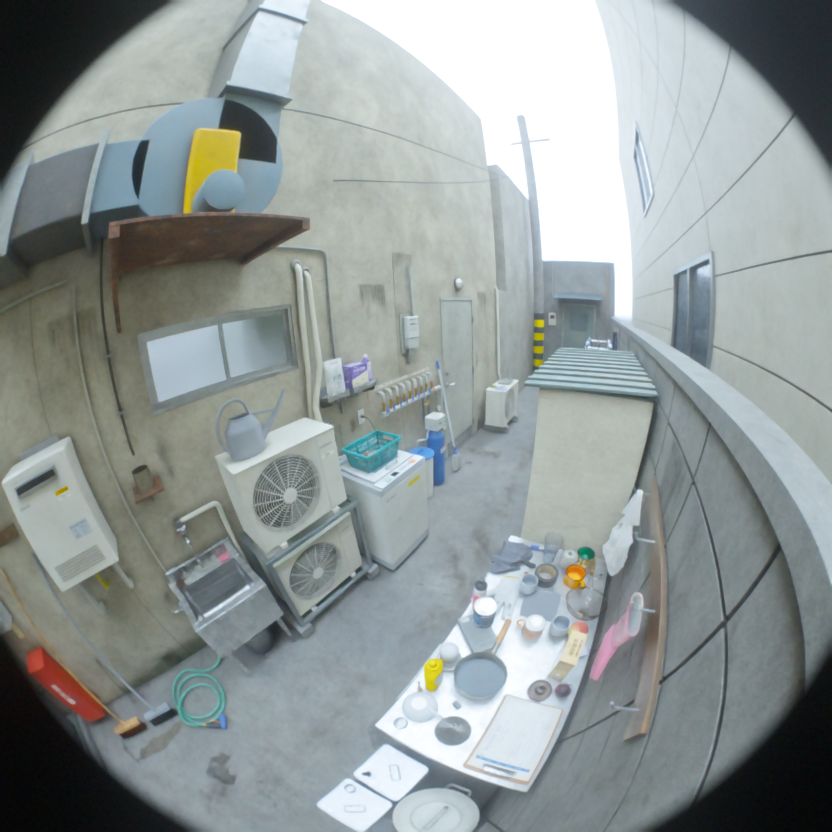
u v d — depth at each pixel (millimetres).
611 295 6084
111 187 417
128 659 708
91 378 772
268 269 1535
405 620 1736
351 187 1883
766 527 160
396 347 2709
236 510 1441
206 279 1224
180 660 1064
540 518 1430
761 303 596
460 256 3463
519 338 6072
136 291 902
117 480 923
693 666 177
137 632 851
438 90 2403
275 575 1371
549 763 378
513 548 1349
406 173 2350
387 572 2177
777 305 470
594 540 1275
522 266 5807
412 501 2221
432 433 3160
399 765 606
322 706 1072
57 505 495
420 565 2240
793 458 164
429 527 2688
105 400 854
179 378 1228
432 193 2756
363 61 1420
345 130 1641
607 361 1558
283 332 1780
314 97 1290
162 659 943
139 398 1023
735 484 276
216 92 628
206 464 1395
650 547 625
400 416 2921
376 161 2006
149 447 1090
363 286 2233
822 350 226
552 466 1314
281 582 1407
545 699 607
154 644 931
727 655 123
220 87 599
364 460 2004
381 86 1720
